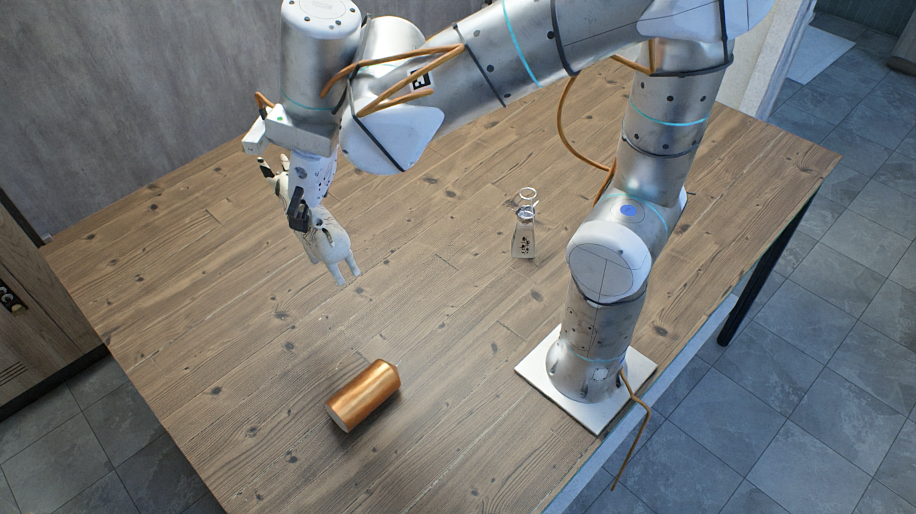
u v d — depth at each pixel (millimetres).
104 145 1436
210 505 1901
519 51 601
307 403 1134
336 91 769
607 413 1089
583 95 1782
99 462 2006
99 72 1339
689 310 1248
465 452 1060
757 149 1591
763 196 1470
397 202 1496
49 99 1292
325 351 1210
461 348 1205
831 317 2304
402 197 1508
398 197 1509
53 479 1970
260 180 1570
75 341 2087
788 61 2021
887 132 3060
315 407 1128
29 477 1976
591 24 574
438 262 1360
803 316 2312
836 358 2182
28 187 1356
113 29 1312
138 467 1991
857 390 2093
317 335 1237
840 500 1843
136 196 1545
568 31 581
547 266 1341
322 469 1047
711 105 722
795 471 1911
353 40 728
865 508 1823
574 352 1035
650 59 670
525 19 590
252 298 1307
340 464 1052
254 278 1346
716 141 1619
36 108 1282
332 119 804
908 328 2257
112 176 1492
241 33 1542
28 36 1199
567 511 1856
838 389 2098
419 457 1056
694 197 1475
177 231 1454
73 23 1247
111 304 1309
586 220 858
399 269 1350
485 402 1124
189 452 1075
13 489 1949
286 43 721
